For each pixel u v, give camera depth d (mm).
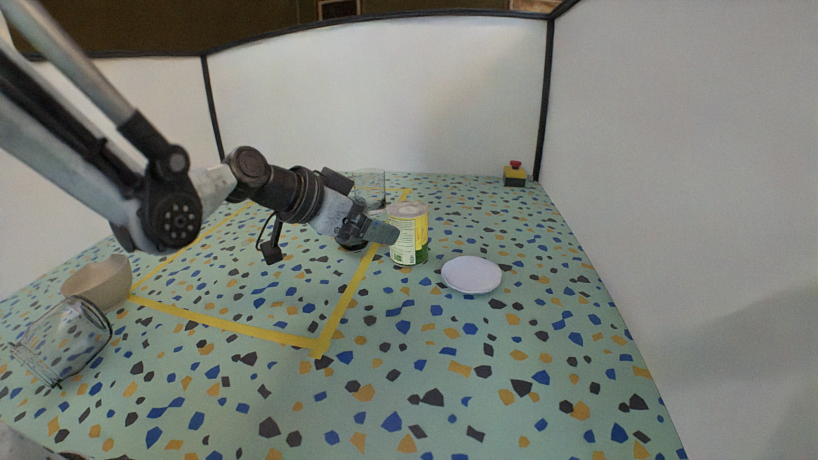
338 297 447
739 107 171
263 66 919
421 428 261
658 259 306
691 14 207
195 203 174
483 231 638
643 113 336
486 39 781
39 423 182
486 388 301
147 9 1089
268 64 913
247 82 957
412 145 998
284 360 333
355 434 254
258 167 251
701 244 230
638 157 357
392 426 263
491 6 2472
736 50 162
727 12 161
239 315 400
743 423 142
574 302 421
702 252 228
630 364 305
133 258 539
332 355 345
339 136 1022
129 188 134
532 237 610
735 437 145
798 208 123
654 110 308
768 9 121
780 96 129
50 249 472
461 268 502
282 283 476
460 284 463
